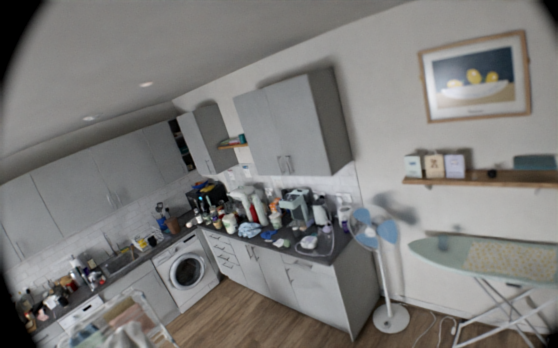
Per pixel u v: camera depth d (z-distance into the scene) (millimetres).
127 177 2853
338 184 2316
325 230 1996
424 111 1633
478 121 1458
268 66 2258
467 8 1253
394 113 1760
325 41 1843
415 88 1608
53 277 2521
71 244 2676
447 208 1798
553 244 1419
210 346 2552
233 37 1145
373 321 2319
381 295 2561
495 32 1220
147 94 2076
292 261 2242
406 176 1774
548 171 1293
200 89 3014
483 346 1782
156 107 3387
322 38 1847
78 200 2491
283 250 2187
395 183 1977
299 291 2386
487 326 1916
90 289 2404
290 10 980
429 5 1360
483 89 1364
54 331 2075
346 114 1990
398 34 1532
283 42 1700
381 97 1769
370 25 1609
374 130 1904
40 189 2235
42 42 484
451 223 1822
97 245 2879
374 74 1732
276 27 1205
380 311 2383
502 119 1371
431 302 2222
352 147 2079
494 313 1866
